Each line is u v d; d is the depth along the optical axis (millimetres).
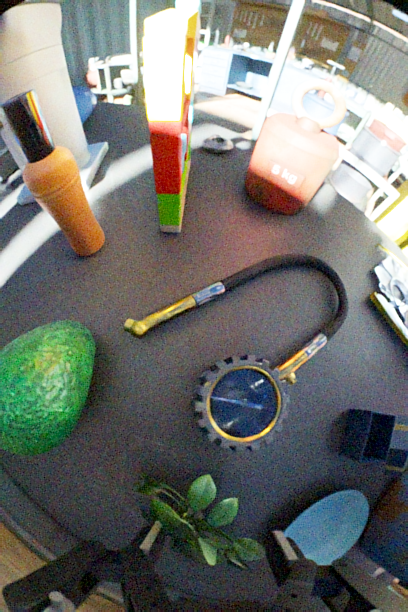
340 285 192
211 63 1613
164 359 165
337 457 154
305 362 162
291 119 138
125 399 153
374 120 693
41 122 60
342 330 192
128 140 249
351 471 151
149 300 177
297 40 937
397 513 102
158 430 149
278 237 214
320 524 128
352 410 164
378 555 83
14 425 67
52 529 94
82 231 152
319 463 152
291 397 168
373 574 92
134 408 152
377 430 151
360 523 116
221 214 214
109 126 265
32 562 67
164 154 112
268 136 146
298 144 133
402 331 190
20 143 62
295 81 1412
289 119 137
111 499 126
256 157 179
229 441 124
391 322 196
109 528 116
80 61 1072
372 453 144
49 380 88
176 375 163
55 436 85
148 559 57
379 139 740
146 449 144
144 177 221
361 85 1142
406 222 1030
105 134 254
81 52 927
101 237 179
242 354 173
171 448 146
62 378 95
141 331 154
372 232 249
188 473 141
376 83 958
